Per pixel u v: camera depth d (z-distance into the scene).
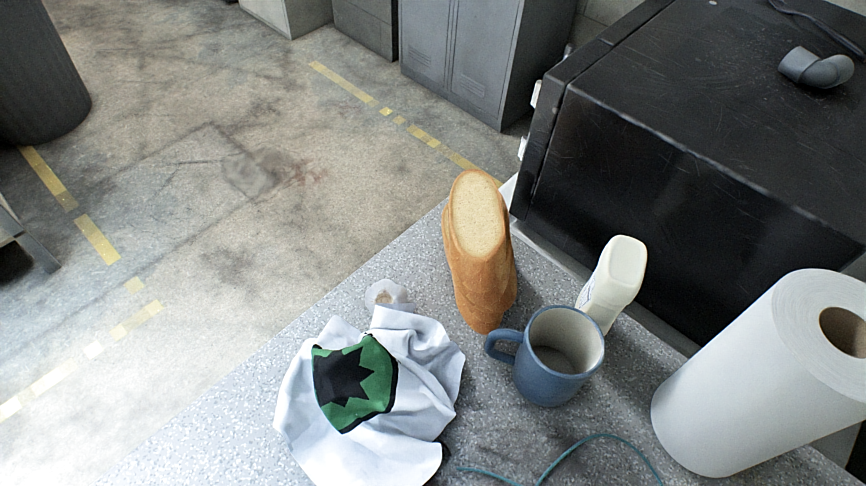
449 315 0.610
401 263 0.655
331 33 2.604
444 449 0.515
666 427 0.509
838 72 0.540
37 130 1.992
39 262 1.610
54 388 1.432
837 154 0.498
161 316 1.586
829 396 0.335
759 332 0.374
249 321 1.586
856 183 0.473
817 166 0.486
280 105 2.236
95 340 1.528
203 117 2.172
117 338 1.534
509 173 2.024
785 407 0.368
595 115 0.549
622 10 1.896
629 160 0.552
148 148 2.045
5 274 1.658
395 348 0.520
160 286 1.652
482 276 0.516
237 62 2.425
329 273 1.706
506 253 0.546
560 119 0.587
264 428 0.522
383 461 0.502
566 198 0.657
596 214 0.636
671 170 0.521
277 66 2.414
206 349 1.524
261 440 0.515
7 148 2.022
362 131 2.148
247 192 1.916
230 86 2.309
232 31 2.590
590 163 0.594
